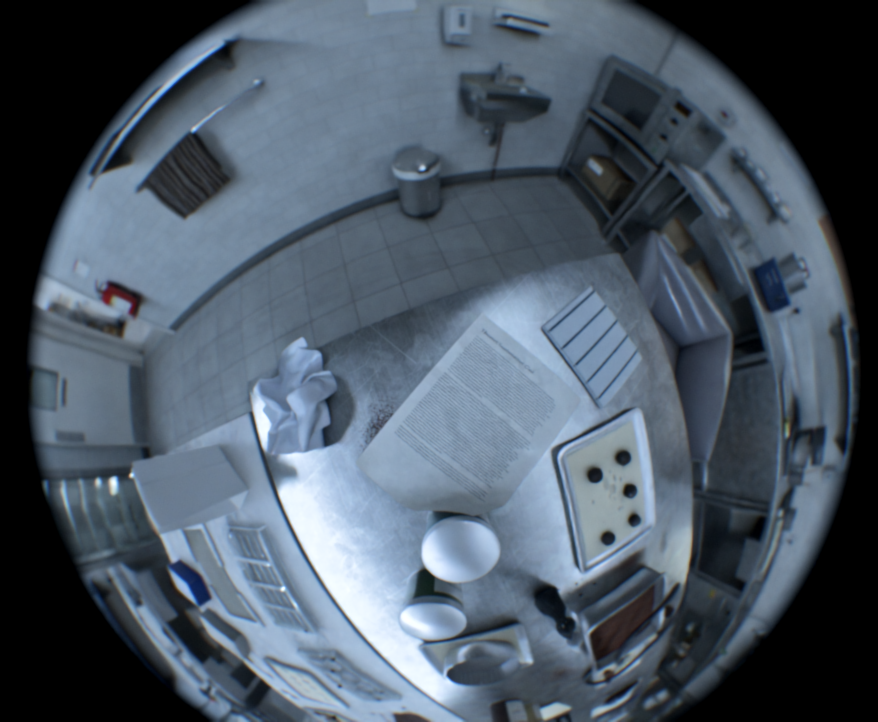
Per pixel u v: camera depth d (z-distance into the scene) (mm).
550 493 317
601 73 422
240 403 1222
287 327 1298
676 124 321
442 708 197
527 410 337
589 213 1459
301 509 311
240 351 1276
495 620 276
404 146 1025
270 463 321
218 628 182
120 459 677
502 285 367
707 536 838
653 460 321
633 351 341
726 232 457
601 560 285
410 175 1041
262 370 1256
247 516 303
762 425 458
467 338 353
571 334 344
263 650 218
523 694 206
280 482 317
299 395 284
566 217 1440
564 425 333
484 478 322
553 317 352
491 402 339
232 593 257
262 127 505
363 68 432
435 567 220
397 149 1033
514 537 307
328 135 761
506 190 1472
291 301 1325
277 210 1073
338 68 384
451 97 735
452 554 223
